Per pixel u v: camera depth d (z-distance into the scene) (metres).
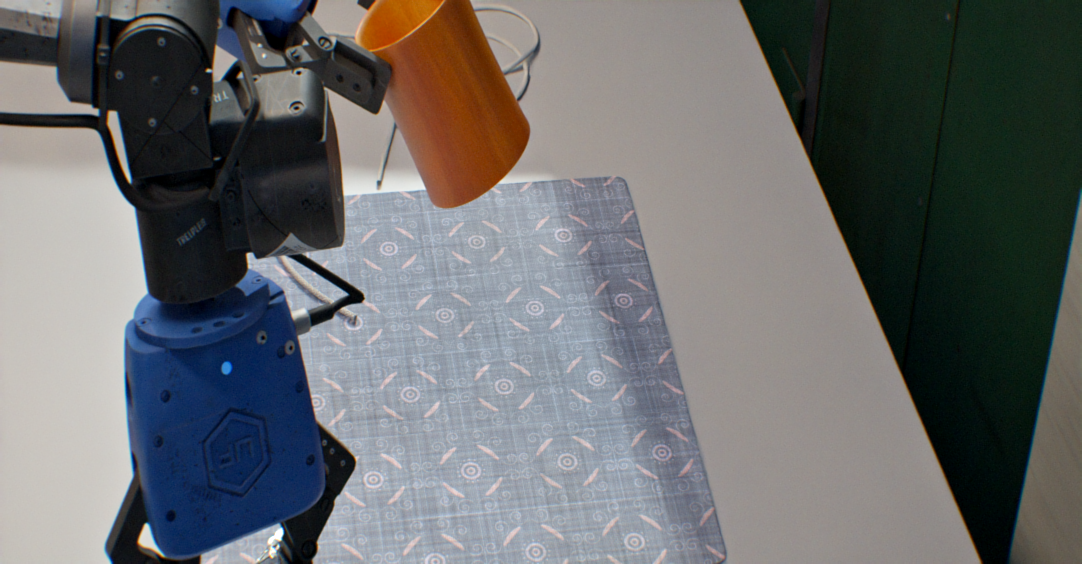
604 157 1.743
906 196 2.623
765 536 1.466
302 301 1.601
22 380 1.529
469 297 1.614
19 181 1.681
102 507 1.450
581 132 1.764
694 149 1.757
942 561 1.459
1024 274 2.316
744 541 1.462
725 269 1.656
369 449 1.500
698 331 1.606
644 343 1.590
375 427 1.515
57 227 1.646
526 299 1.616
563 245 1.661
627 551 1.448
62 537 1.429
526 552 1.442
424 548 1.439
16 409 1.508
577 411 1.537
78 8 1.052
